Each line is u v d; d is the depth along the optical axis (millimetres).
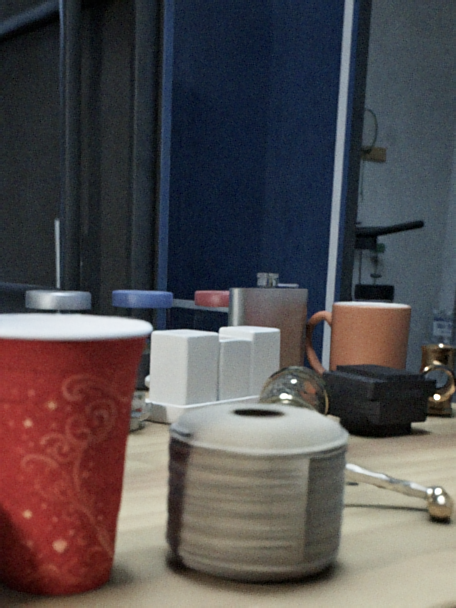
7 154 1970
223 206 2016
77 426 363
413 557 451
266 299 939
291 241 1846
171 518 422
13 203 1970
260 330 840
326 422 412
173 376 779
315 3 1724
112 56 1586
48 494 370
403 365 934
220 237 2036
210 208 2055
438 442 743
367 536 483
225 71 1963
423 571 431
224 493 393
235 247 1996
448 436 770
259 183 1909
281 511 392
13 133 1936
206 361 788
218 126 2002
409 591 404
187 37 2061
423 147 5951
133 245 1514
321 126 1744
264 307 940
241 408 432
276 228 1879
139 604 380
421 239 6111
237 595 393
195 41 2039
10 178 1970
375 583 413
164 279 1545
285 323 957
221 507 394
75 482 371
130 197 1504
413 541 477
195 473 400
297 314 960
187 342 766
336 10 1683
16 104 1910
